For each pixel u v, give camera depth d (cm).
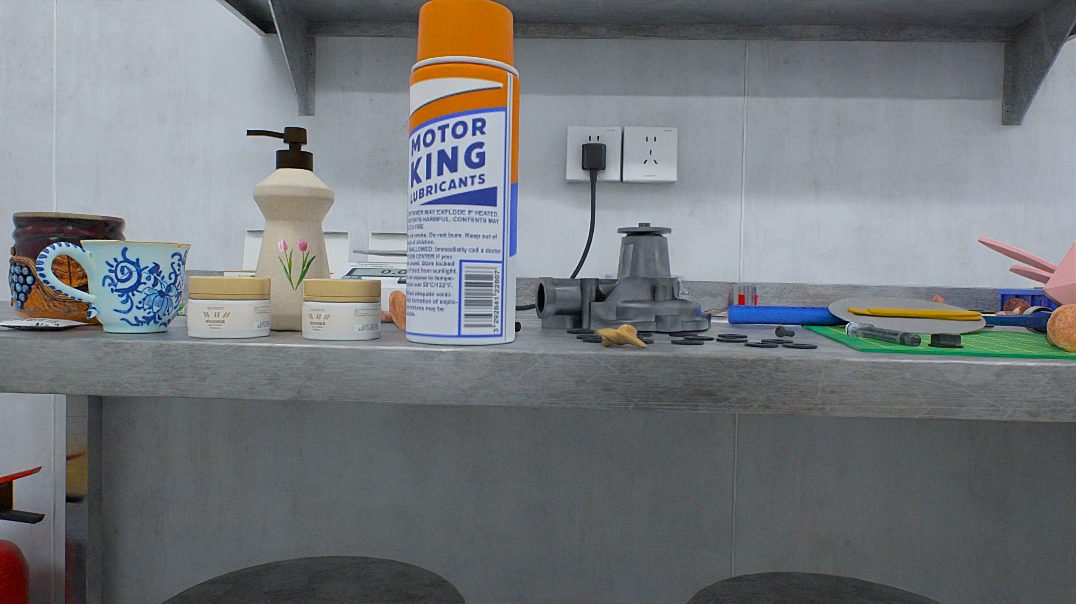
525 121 120.6
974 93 117.8
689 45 119.4
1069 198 117.6
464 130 51.5
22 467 125.3
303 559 82.3
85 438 118.1
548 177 120.7
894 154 118.5
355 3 113.0
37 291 61.1
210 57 122.4
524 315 95.9
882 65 118.2
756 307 82.7
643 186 120.1
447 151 51.6
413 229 53.3
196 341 51.3
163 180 123.2
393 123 121.4
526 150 120.7
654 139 118.2
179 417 124.1
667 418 120.9
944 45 117.8
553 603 122.4
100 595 122.2
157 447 124.4
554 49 120.2
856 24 117.5
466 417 122.1
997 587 119.4
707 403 49.8
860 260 119.1
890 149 118.5
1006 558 119.2
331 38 121.5
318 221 63.8
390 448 122.8
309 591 73.7
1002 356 52.0
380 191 121.8
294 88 116.2
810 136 118.9
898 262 118.8
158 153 123.2
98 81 123.3
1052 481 118.7
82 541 118.6
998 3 107.6
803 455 120.1
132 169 123.4
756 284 117.3
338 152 121.9
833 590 76.6
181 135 122.9
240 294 53.7
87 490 118.4
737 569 121.0
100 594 122.2
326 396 50.8
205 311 53.2
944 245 118.5
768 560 120.8
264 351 50.9
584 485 121.7
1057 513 118.8
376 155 121.7
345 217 122.1
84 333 55.4
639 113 119.9
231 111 122.5
